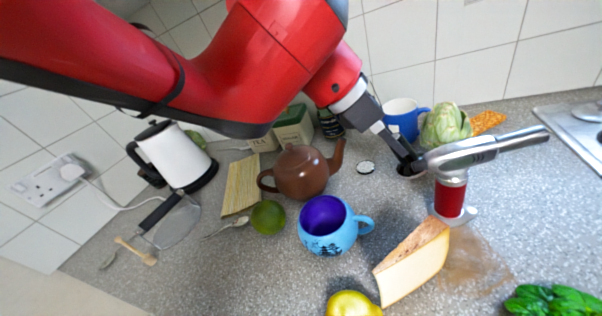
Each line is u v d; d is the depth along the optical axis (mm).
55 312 599
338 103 288
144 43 117
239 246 438
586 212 281
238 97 177
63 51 75
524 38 429
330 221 403
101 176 708
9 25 61
